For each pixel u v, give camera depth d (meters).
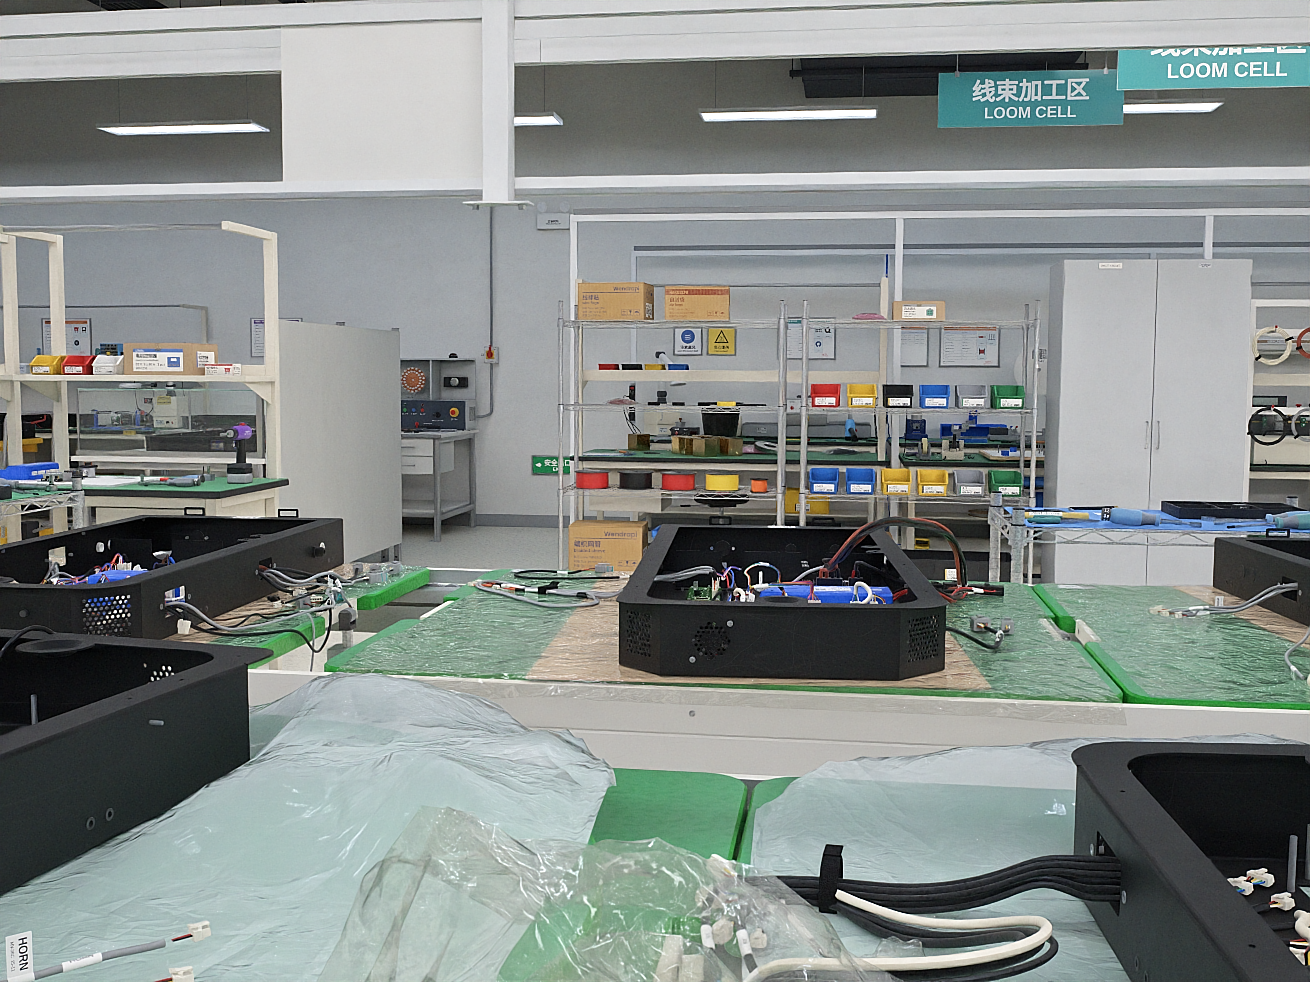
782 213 7.447
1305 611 2.156
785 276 9.984
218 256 10.615
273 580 2.415
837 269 9.925
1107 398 6.532
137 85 10.595
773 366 10.052
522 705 1.776
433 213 10.333
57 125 10.721
